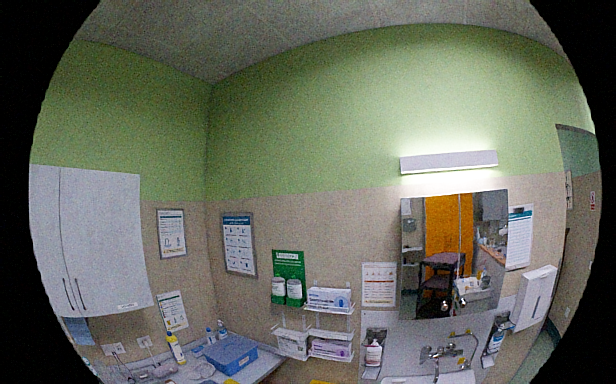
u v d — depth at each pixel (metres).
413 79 1.018
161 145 1.236
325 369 1.142
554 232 0.609
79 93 0.530
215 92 1.636
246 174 1.428
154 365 0.790
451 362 0.812
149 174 1.148
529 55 0.619
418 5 0.811
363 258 1.102
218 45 1.161
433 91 0.974
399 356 0.960
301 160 1.268
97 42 0.499
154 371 0.693
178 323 1.148
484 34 0.784
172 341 0.939
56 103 0.328
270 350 1.300
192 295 1.340
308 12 0.973
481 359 0.704
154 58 1.048
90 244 0.519
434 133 0.978
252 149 1.417
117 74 0.798
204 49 1.162
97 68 0.613
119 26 0.535
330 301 1.083
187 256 1.374
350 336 1.056
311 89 1.263
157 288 1.081
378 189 1.088
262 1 0.837
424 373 0.872
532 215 0.706
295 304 1.160
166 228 1.239
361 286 1.094
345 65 1.180
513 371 0.510
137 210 0.799
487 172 0.855
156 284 1.083
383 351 1.000
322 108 1.229
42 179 0.238
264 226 1.351
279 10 0.934
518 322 0.581
